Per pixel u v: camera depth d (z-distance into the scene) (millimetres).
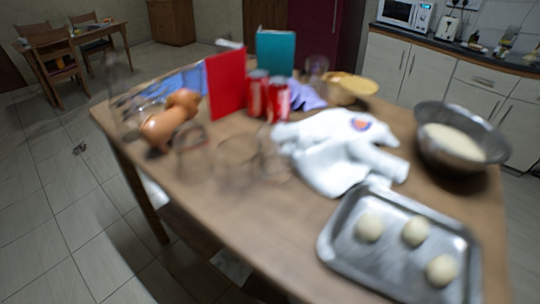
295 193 492
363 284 346
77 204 1468
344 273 362
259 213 455
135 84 2944
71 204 1467
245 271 957
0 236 1236
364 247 395
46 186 1578
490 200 458
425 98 1913
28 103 2730
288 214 454
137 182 993
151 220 1143
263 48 811
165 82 901
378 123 644
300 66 2463
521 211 1399
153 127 518
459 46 1588
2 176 1648
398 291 309
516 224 1319
